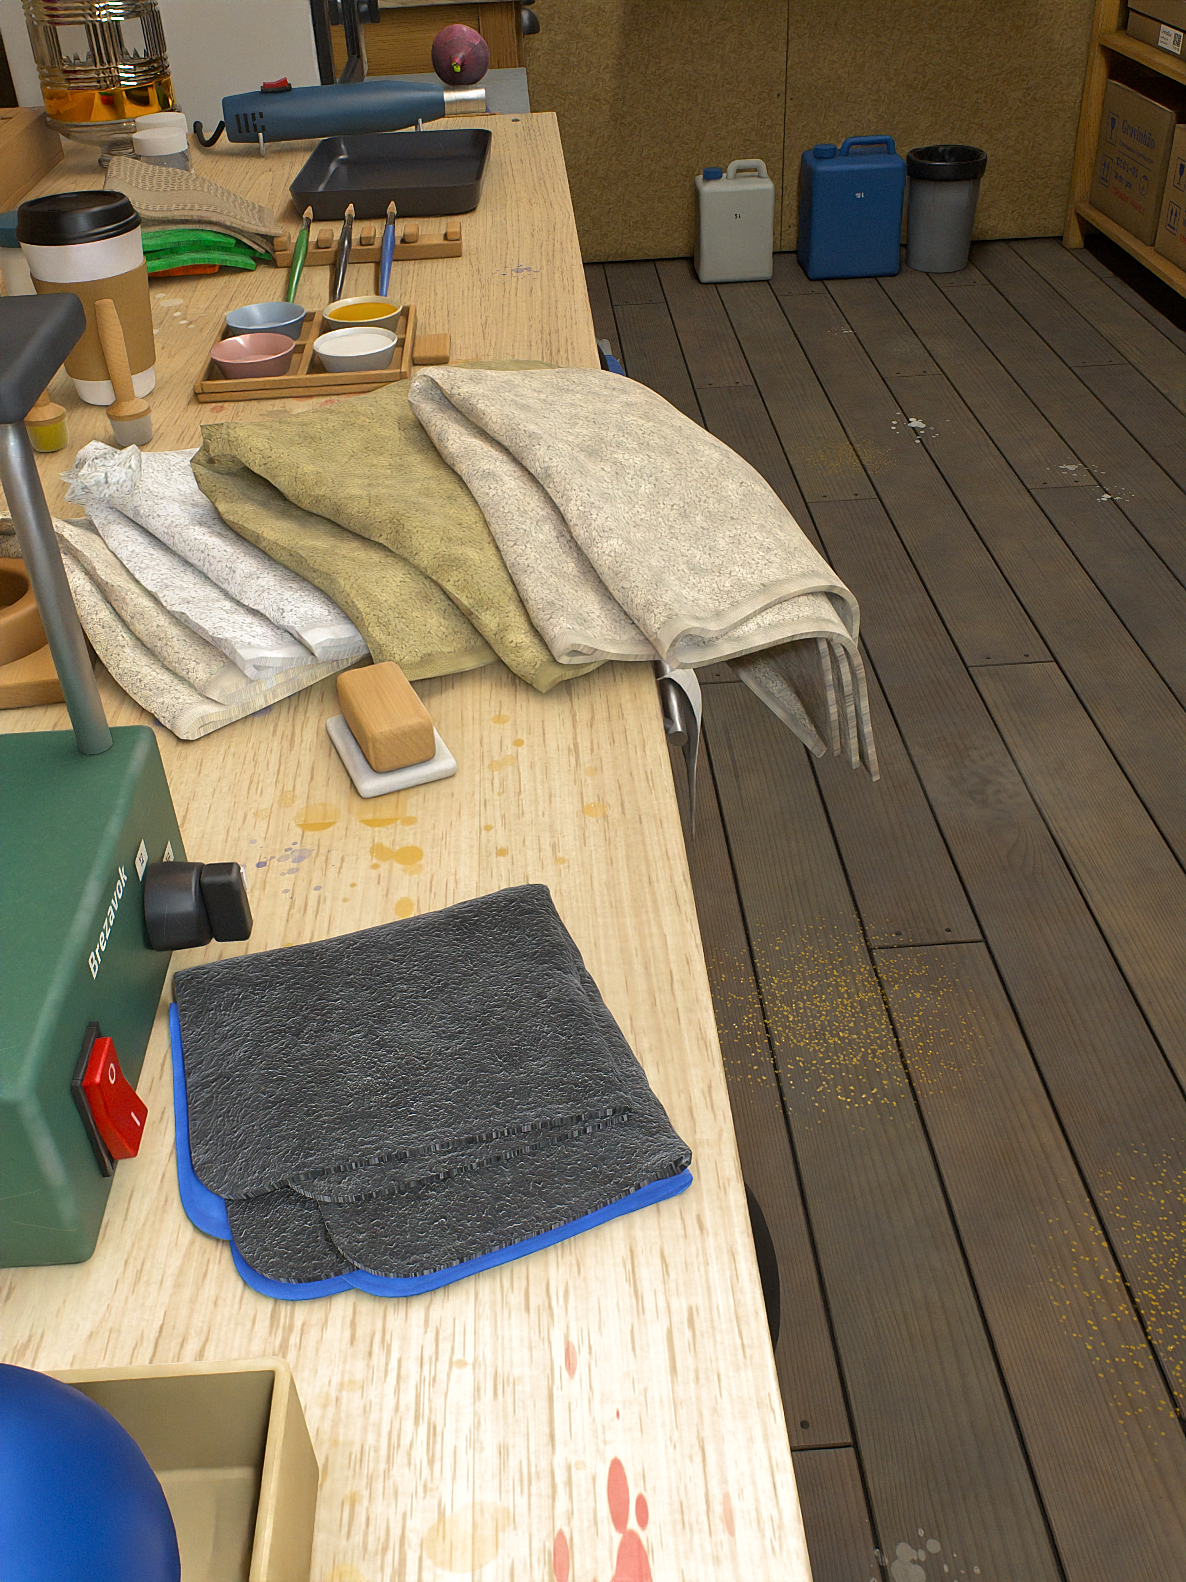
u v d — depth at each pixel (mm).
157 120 1154
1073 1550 1127
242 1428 297
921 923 1724
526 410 618
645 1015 415
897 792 1936
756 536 609
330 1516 301
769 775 1982
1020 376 3136
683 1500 300
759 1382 321
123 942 393
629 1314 337
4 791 411
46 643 581
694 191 3721
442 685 565
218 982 416
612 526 578
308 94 1310
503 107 1753
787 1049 1571
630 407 648
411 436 639
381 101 1318
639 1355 328
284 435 609
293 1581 274
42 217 758
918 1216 1388
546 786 508
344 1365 329
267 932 452
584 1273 346
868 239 3675
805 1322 1300
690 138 3749
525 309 934
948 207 3640
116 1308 344
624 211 3847
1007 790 1930
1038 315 3448
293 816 500
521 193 1175
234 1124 377
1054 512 2594
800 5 3581
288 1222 355
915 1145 1457
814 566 610
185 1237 360
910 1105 1500
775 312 3547
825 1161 1446
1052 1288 1317
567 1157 364
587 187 3807
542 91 3667
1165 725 2036
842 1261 1351
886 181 3593
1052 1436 1203
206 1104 386
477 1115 371
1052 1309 1300
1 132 1245
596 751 524
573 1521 298
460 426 619
